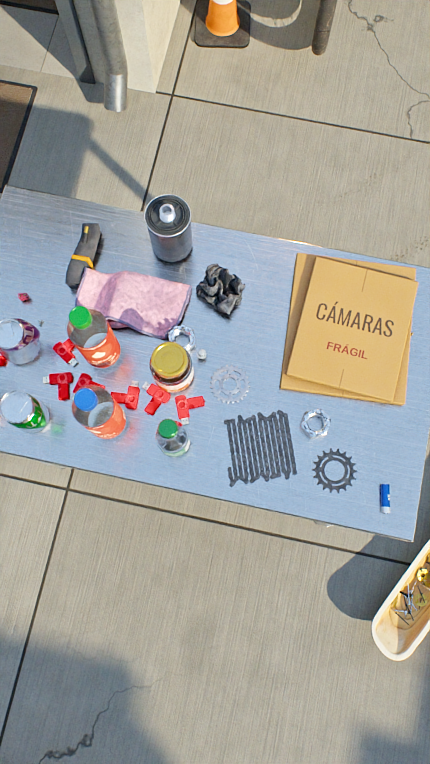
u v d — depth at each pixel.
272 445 1.132
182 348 1.068
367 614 1.870
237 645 1.853
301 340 1.152
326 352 1.146
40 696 1.825
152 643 1.855
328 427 1.121
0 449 1.139
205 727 1.805
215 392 1.156
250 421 1.141
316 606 1.875
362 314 1.162
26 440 1.142
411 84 2.260
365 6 2.333
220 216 2.152
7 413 1.055
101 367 1.142
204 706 1.817
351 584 1.888
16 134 2.217
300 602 1.878
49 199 1.246
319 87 2.259
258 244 1.223
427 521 1.927
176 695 1.824
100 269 1.214
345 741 1.796
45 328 1.188
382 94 2.252
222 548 1.913
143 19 1.932
